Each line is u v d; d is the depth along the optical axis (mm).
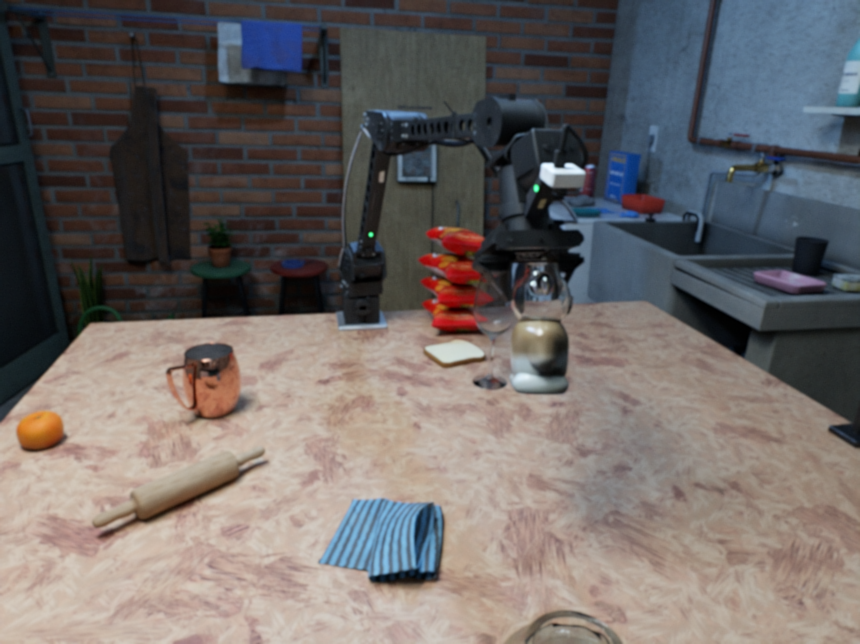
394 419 1053
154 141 2857
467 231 1398
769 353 1503
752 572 735
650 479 911
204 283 2924
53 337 2883
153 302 3237
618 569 731
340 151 3152
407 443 981
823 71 1897
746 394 1196
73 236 3048
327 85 3025
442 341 1400
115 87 2856
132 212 3001
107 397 1089
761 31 2155
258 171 3110
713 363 1336
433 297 3279
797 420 1103
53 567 701
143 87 2802
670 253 1861
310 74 2997
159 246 3043
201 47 2866
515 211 724
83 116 2873
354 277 1380
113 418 1021
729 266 1840
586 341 1433
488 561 736
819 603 692
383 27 2996
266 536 763
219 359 998
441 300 1378
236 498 832
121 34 2786
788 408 1146
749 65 2221
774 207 2095
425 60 3049
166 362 1238
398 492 858
